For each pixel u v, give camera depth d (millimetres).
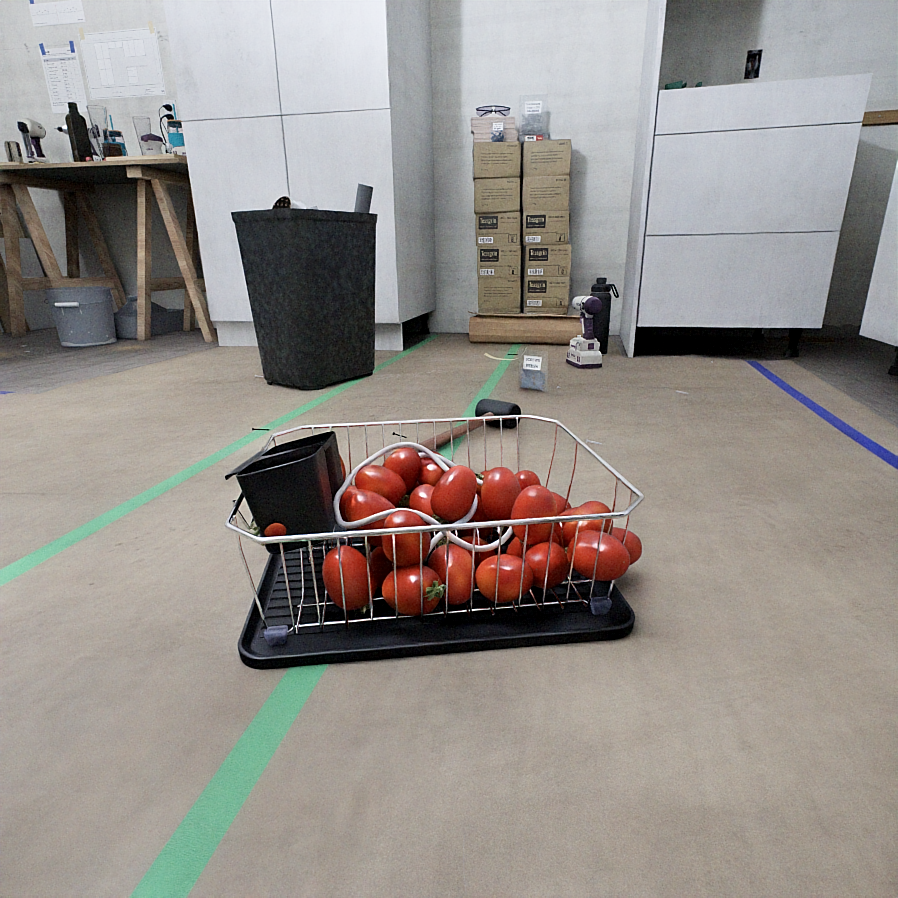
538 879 382
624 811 427
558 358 2206
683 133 1953
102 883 385
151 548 817
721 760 468
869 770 459
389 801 437
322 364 1728
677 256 2062
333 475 703
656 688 545
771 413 1436
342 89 2133
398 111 2210
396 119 2193
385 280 2317
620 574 593
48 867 396
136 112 2968
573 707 523
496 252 2625
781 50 2326
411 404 1570
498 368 2033
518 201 2542
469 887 378
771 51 2333
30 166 2541
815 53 2306
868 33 2254
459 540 652
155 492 1008
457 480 687
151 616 664
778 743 484
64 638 629
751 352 2275
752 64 2370
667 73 2428
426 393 1690
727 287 2058
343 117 2162
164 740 495
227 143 2285
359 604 610
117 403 1618
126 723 514
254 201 2334
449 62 2590
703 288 2076
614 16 2408
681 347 2415
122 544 830
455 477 689
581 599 640
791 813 425
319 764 469
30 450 1236
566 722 507
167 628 642
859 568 743
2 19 2971
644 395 1630
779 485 1003
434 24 2557
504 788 446
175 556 795
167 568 765
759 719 508
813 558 768
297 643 608
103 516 918
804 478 1032
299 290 1627
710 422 1369
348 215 1692
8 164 2615
